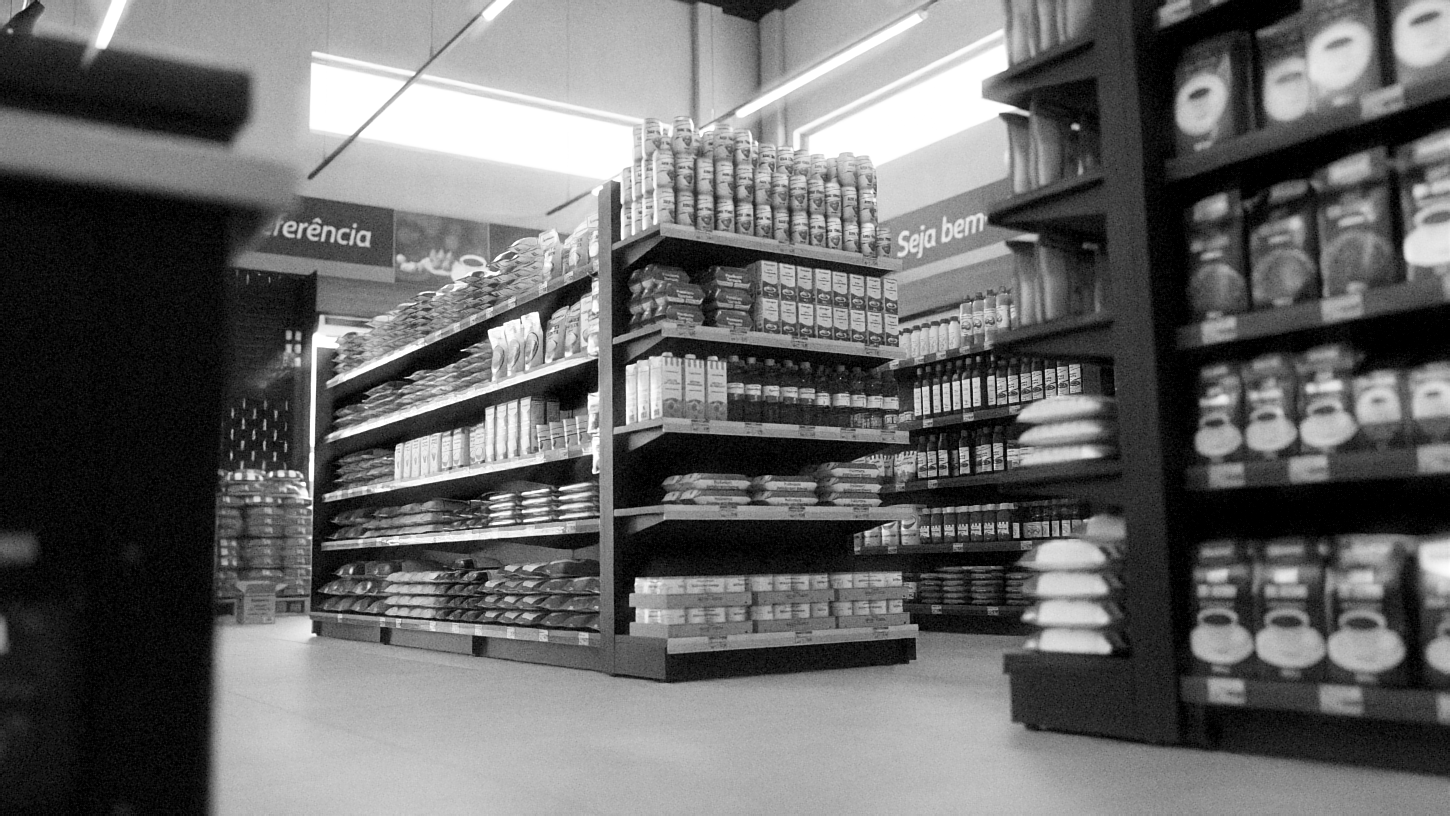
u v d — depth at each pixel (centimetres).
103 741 105.5
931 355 612.8
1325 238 209.5
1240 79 229.7
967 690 327.3
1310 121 210.9
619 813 173.3
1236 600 214.6
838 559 443.1
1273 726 210.0
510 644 465.9
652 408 379.9
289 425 1206.3
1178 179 238.3
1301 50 224.2
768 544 426.8
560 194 1404.3
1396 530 235.2
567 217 1405.9
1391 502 236.3
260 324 1202.1
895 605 416.6
